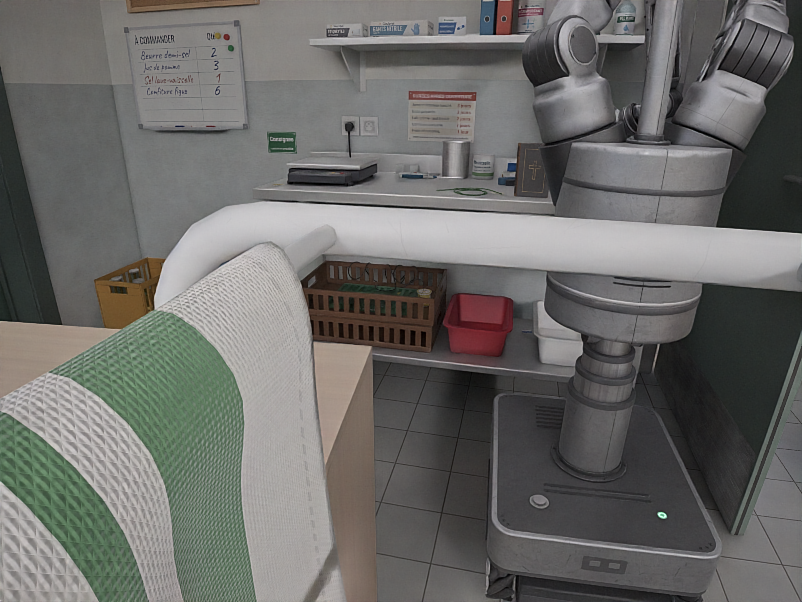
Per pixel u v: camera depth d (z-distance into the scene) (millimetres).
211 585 85
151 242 2810
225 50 2310
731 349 1613
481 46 1948
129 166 2664
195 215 2682
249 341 90
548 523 1191
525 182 1746
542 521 1197
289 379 105
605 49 1786
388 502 1638
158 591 63
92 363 66
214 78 2371
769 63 960
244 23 2257
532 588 1211
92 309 2541
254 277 101
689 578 1119
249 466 91
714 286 1791
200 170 2578
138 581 58
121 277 2509
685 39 1901
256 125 2423
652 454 1426
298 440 115
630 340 1085
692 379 1918
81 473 55
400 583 1356
